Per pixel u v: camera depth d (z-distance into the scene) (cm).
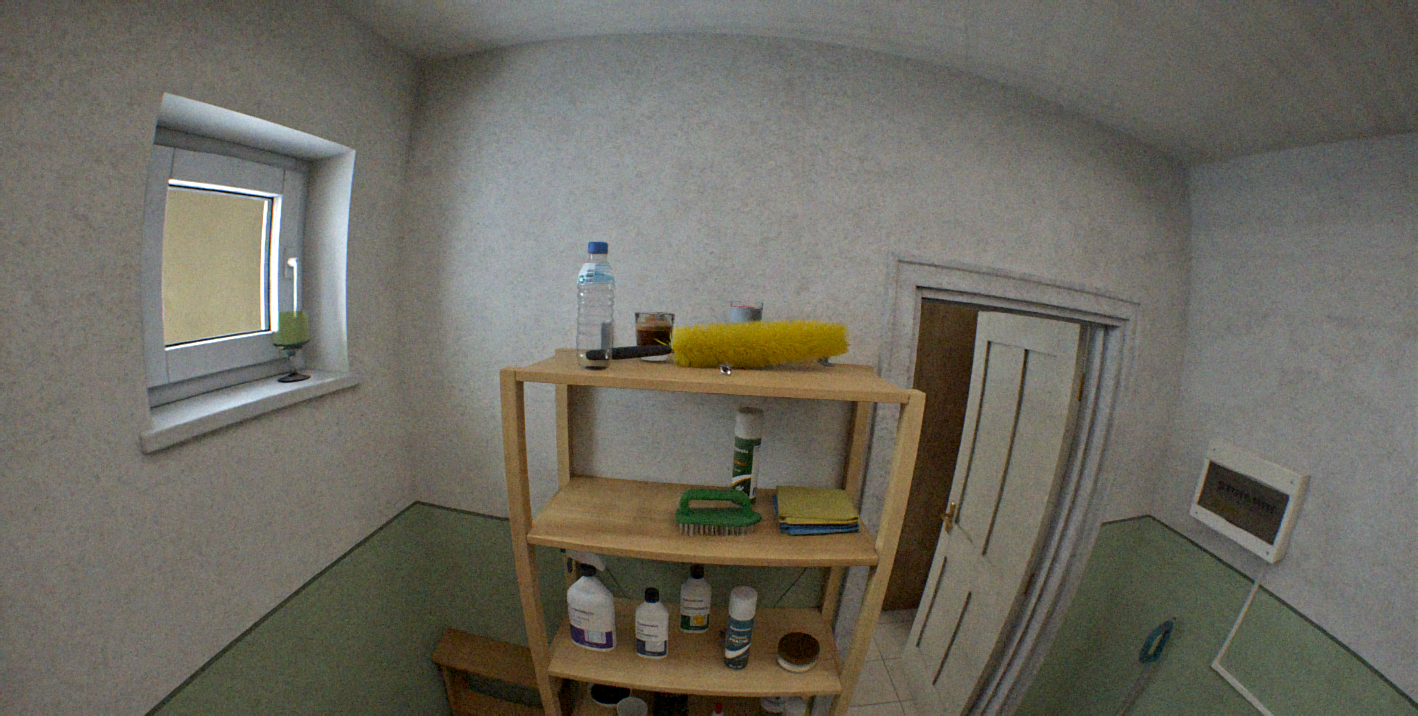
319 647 62.0
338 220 75.4
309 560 64.9
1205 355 82.7
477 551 109.1
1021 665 112.1
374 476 89.9
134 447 27.8
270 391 59.1
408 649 94.4
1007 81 81.6
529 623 77.6
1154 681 75.4
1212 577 66.9
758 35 85.1
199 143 40.5
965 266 90.3
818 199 91.3
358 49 63.2
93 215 17.5
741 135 89.6
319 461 71.3
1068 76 69.0
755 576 106.7
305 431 67.5
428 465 105.3
